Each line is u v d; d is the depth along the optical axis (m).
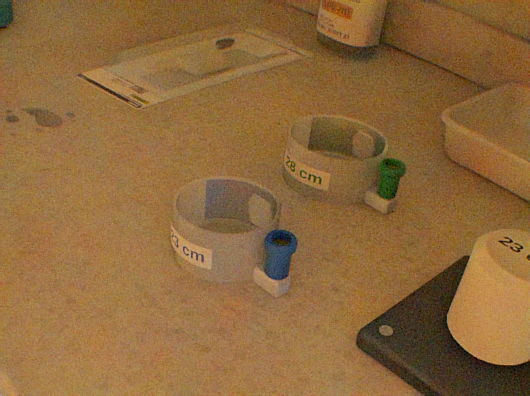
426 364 0.346
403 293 0.408
